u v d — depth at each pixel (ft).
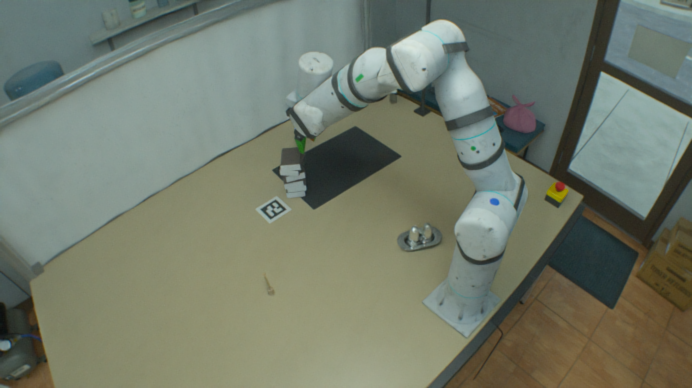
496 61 8.193
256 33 4.925
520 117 7.506
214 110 5.140
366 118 6.055
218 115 5.226
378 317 3.681
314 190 4.949
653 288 6.360
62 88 3.352
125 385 3.134
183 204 4.873
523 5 6.895
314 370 3.316
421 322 3.618
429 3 4.850
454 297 3.416
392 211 4.654
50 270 4.104
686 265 5.600
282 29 5.166
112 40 5.510
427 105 8.686
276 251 4.295
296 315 3.726
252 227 4.557
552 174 8.507
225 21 4.514
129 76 3.992
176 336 3.550
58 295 3.842
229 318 3.707
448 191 4.854
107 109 4.000
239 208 4.785
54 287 3.921
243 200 4.882
